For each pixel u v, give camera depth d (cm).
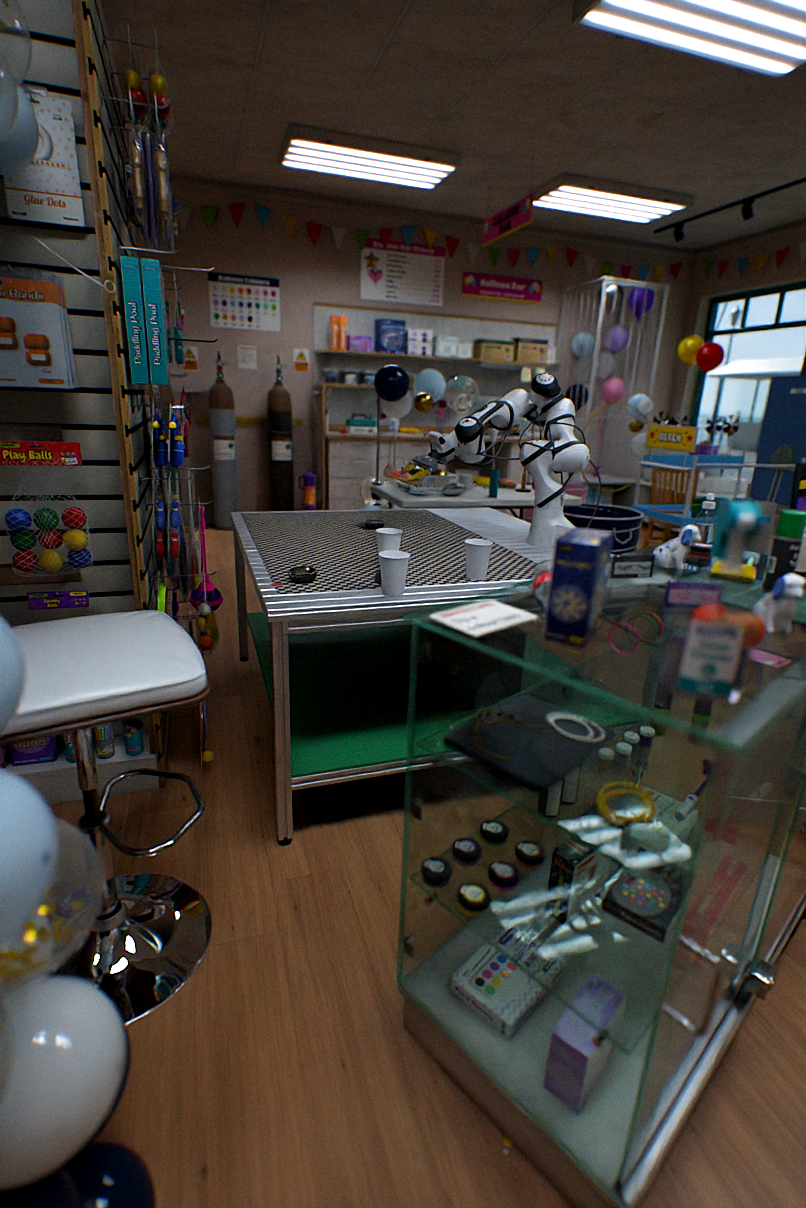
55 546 164.1
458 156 442.4
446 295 605.6
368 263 573.1
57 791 187.6
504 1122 107.3
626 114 373.8
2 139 111.7
